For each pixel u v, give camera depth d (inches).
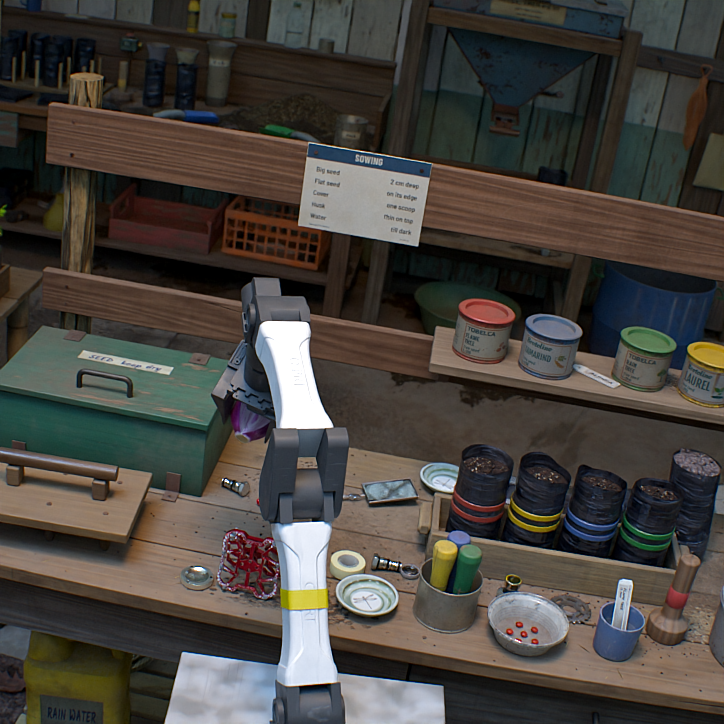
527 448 147.79
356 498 75.26
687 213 70.79
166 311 78.37
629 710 63.88
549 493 67.26
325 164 72.31
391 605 64.49
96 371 71.51
